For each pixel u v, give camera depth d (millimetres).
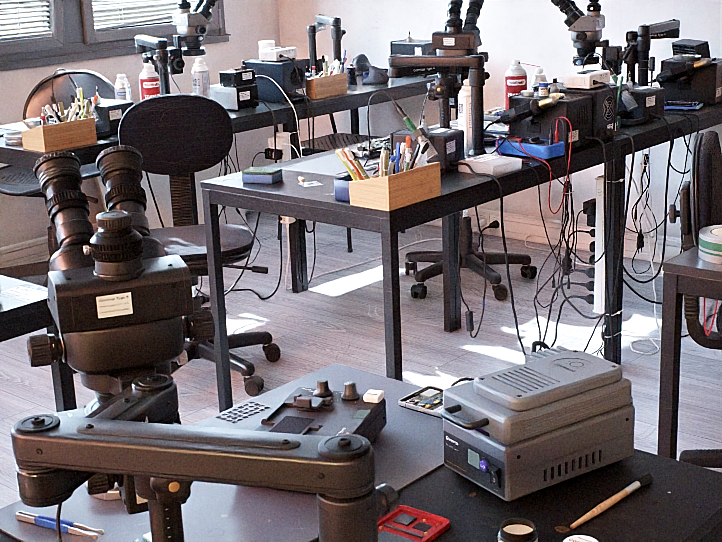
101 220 1161
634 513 1337
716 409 3439
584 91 3479
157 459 880
